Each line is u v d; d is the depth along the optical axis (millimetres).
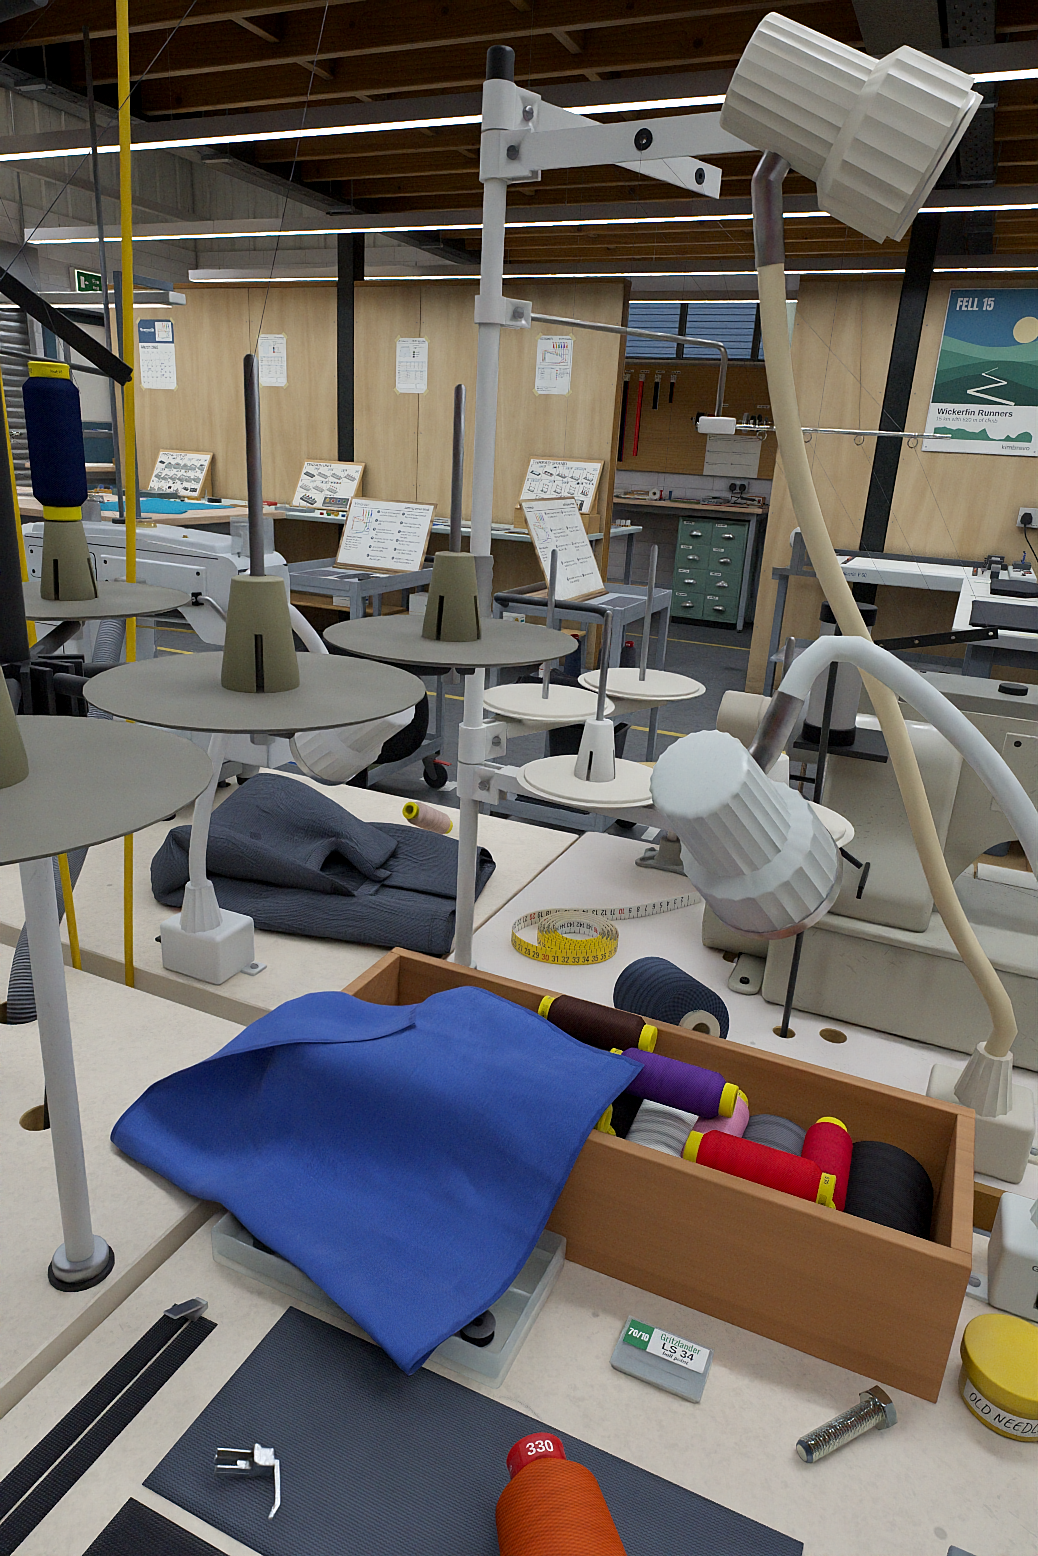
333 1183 652
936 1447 528
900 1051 855
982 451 4720
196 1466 496
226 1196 630
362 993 756
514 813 3109
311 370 6092
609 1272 623
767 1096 698
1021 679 4928
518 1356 567
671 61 3338
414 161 4909
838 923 868
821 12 3120
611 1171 600
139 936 1006
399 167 4948
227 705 389
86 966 982
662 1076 642
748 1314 588
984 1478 513
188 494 6526
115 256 8300
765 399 7409
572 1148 600
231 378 6346
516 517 5593
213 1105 717
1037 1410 520
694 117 617
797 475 605
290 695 409
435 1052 662
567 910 1052
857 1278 550
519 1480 452
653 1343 571
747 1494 498
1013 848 2822
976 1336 554
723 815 500
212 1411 524
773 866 535
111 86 4162
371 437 6048
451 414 5791
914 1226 594
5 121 7281
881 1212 592
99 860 1175
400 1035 679
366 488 6160
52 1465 494
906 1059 844
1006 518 4761
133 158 8354
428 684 5355
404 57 3692
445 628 534
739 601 7452
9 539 462
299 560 6516
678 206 4385
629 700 950
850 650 531
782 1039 863
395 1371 553
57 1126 566
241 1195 631
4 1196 662
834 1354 570
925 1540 482
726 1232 578
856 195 524
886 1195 606
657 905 1080
